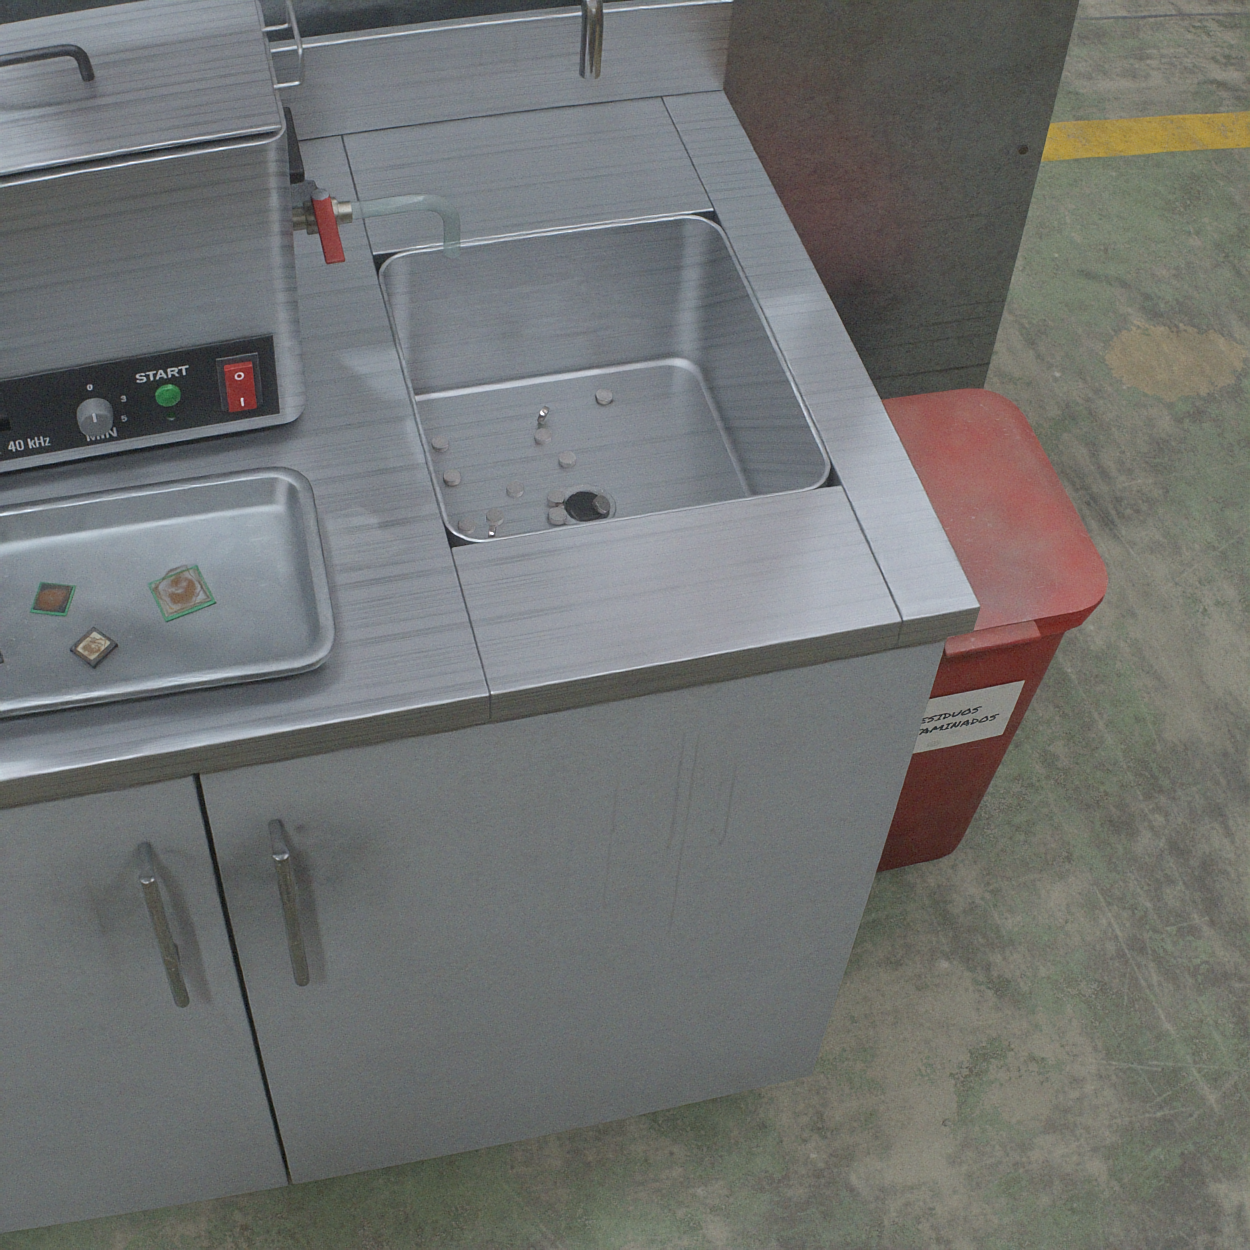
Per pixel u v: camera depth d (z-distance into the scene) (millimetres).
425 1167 1935
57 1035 1478
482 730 1311
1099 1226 1933
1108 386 2741
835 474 1412
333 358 1449
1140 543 2550
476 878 1456
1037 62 1811
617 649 1292
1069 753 2322
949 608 1333
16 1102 1548
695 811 1465
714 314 1633
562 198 1587
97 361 1284
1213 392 2753
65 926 1361
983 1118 2009
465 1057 1686
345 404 1419
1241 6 3474
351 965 1508
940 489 1879
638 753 1383
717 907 1592
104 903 1351
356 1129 1747
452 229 1553
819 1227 1920
